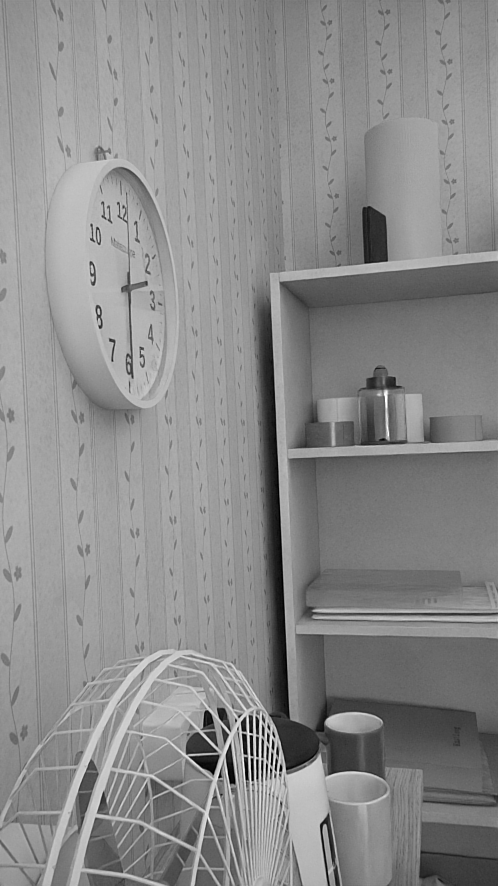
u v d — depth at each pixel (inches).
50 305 28.94
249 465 57.50
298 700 59.85
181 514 42.29
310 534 68.32
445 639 70.13
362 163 72.30
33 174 28.27
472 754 60.42
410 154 61.36
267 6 71.18
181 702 38.37
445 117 70.50
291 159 73.87
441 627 57.49
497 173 69.52
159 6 42.47
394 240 61.72
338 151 72.81
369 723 42.98
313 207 73.44
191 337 45.32
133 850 34.39
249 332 59.26
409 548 70.74
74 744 29.46
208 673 45.78
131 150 37.55
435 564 70.22
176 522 41.45
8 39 27.09
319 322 72.37
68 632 29.32
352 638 72.10
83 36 32.95
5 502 25.50
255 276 62.02
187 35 47.16
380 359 71.09
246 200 60.12
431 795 59.17
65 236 28.66
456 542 69.76
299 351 66.85
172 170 43.32
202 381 47.04
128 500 35.32
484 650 69.35
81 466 30.90
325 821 26.41
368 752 40.48
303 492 65.85
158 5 42.32
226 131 55.13
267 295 66.10
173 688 39.99
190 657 15.91
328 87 72.94
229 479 52.00
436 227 62.26
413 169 61.38
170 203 42.74
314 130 73.31
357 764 40.42
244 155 60.11
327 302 69.82
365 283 61.80
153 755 35.74
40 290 28.35
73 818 15.24
